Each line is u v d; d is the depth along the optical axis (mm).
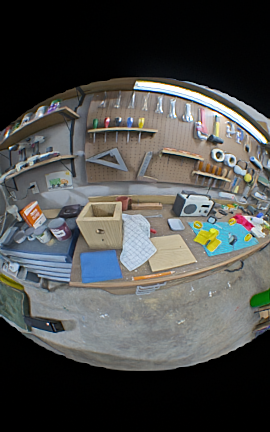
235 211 886
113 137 401
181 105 207
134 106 230
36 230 383
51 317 458
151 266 381
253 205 1015
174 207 718
